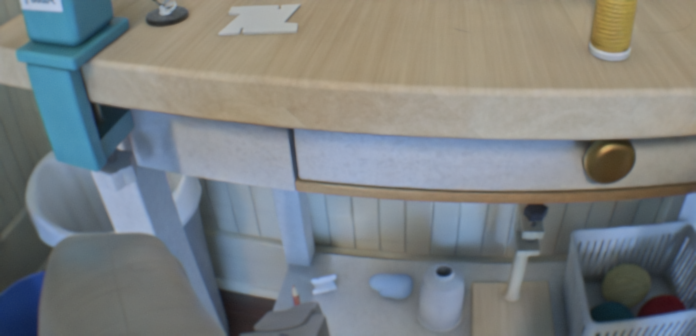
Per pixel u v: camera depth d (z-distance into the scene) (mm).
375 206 813
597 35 218
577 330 562
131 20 259
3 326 421
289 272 745
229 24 253
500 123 201
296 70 211
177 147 296
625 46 214
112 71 212
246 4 283
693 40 234
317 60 220
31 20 204
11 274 728
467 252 833
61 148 219
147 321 67
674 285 645
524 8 278
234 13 268
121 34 241
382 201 807
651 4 283
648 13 269
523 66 214
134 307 70
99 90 217
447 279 620
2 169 786
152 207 321
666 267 682
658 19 261
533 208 583
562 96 194
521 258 638
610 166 243
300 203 717
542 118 198
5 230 756
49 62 201
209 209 860
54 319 61
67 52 204
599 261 687
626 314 564
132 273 81
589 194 279
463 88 199
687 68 206
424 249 839
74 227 673
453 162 278
